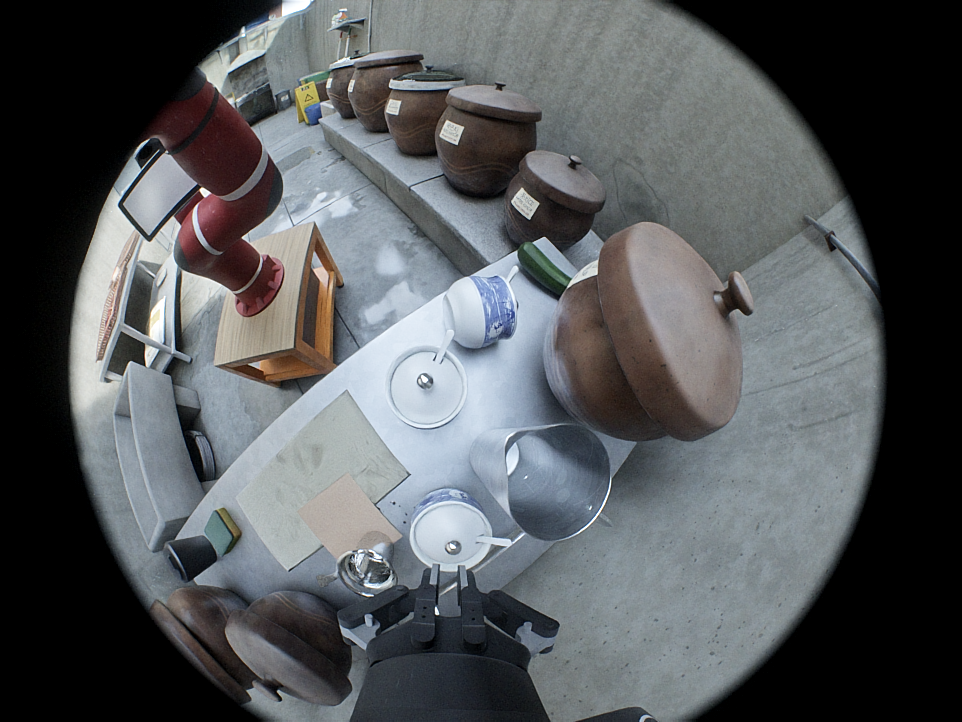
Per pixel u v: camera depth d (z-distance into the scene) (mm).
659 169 545
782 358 187
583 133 666
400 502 307
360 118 816
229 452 665
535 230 661
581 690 69
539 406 380
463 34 405
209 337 745
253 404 755
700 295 137
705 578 108
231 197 158
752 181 237
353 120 1003
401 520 300
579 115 600
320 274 801
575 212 579
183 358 608
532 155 534
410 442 332
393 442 327
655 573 175
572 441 202
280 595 161
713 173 364
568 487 206
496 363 384
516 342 400
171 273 558
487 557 294
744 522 116
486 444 255
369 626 71
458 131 553
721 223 470
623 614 151
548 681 103
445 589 272
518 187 603
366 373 343
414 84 492
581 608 203
